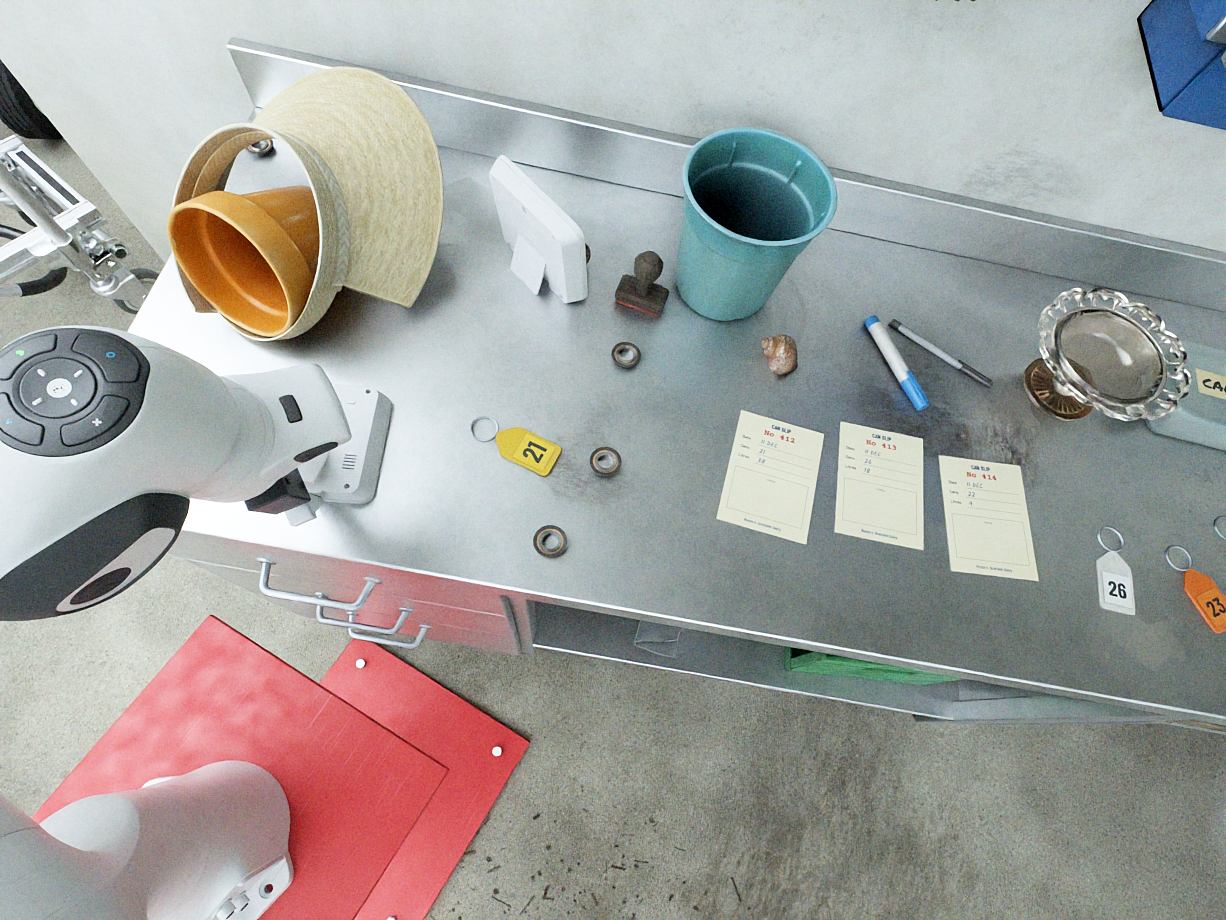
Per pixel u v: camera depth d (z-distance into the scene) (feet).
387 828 2.255
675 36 2.226
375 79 2.266
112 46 2.609
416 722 4.403
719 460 2.330
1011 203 2.629
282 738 2.322
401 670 4.518
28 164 4.756
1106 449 2.550
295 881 2.165
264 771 2.264
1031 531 2.370
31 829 1.259
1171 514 2.470
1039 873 4.546
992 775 4.764
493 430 2.269
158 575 4.605
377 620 3.679
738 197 2.486
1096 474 2.499
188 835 1.704
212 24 2.453
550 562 2.114
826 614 2.157
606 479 2.249
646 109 2.496
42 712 4.200
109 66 2.700
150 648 4.419
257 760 2.287
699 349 2.503
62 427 1.000
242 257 2.284
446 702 4.474
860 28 2.111
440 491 2.161
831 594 2.186
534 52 2.356
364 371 2.297
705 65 2.302
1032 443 2.519
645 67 2.343
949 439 2.481
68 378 1.022
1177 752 4.994
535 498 2.192
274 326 2.242
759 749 4.640
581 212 2.695
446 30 2.332
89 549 1.129
